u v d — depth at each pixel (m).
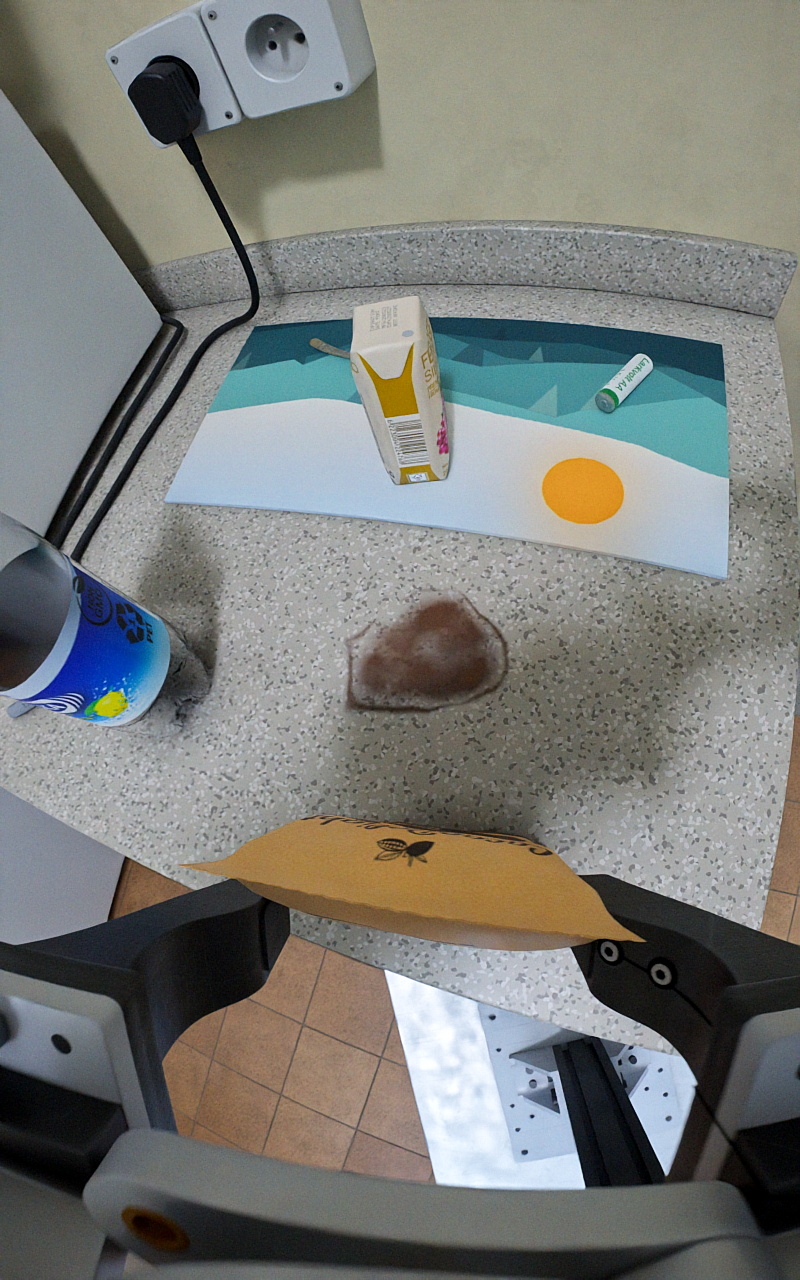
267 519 0.321
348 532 0.302
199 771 0.286
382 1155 0.935
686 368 0.268
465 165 0.254
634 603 0.245
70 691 0.205
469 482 0.286
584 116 0.198
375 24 0.173
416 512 0.290
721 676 0.224
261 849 0.098
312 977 1.088
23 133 0.216
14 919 0.919
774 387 0.252
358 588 0.290
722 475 0.246
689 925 0.079
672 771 0.220
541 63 0.175
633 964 0.084
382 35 0.179
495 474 0.283
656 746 0.225
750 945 0.069
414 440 0.252
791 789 0.915
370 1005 1.039
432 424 0.243
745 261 0.235
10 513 0.330
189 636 0.313
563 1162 0.494
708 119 0.170
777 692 0.214
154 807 0.288
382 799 0.255
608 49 0.155
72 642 0.191
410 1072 0.577
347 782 0.262
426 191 0.280
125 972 0.056
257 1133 1.013
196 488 0.344
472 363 0.310
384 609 0.282
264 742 0.280
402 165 0.264
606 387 0.264
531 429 0.285
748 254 0.230
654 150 0.202
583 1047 0.504
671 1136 0.468
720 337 0.271
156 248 0.372
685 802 0.215
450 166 0.257
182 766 0.290
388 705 0.267
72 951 0.075
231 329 0.395
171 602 0.325
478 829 0.239
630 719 0.232
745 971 0.061
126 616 0.223
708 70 0.144
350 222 0.319
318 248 0.337
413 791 0.252
